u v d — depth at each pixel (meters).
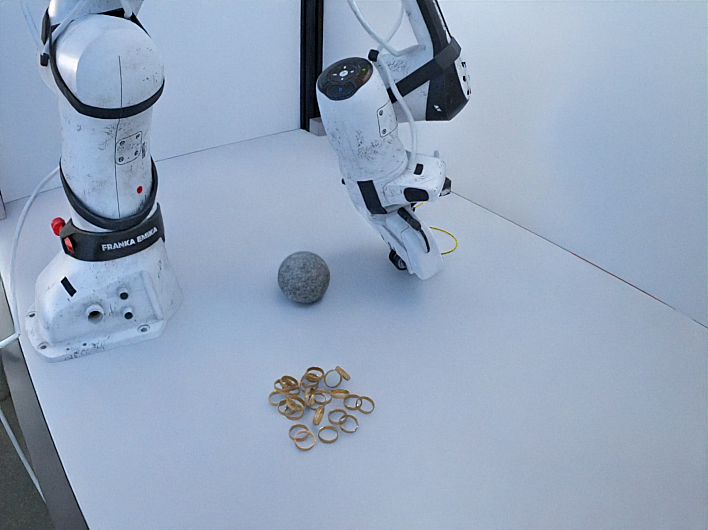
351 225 0.956
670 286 0.771
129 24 0.499
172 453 0.535
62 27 0.505
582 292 0.806
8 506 1.233
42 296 0.640
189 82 1.151
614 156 0.785
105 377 0.620
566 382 0.641
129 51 0.481
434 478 0.523
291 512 0.486
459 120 1.016
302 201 1.030
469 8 0.907
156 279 0.685
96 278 0.640
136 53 0.487
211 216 0.970
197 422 0.572
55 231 0.657
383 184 0.692
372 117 0.629
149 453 0.532
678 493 0.496
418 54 0.668
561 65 0.806
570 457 0.544
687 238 0.726
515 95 0.896
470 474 0.528
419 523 0.480
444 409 0.603
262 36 1.206
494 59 0.905
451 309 0.761
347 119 0.626
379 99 0.626
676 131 0.691
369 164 0.673
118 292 0.651
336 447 0.554
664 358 0.678
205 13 1.097
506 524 0.478
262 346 0.682
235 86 1.224
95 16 0.514
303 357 0.668
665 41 0.657
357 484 0.516
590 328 0.732
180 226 0.936
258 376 0.637
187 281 0.796
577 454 0.547
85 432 0.547
